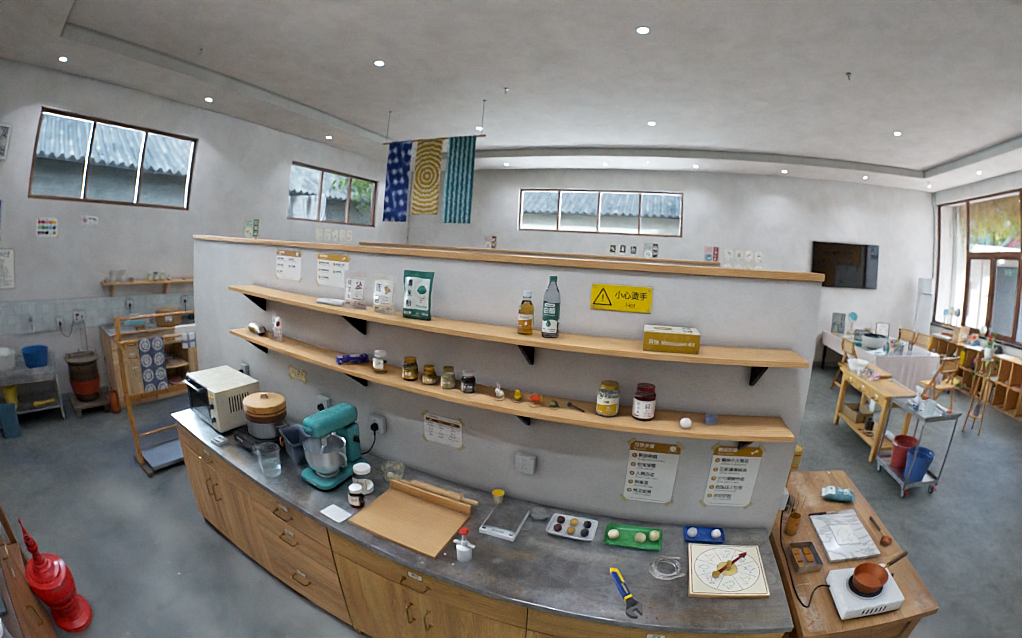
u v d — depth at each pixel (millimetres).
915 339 5220
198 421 1734
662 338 1312
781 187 6851
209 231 4366
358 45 3175
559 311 1491
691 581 1053
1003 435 2379
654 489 1470
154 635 672
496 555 1240
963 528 1429
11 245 1560
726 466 1386
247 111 4291
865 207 6304
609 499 1526
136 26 1950
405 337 1814
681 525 1424
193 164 4049
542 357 1618
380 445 1874
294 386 2071
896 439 2672
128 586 849
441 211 8944
